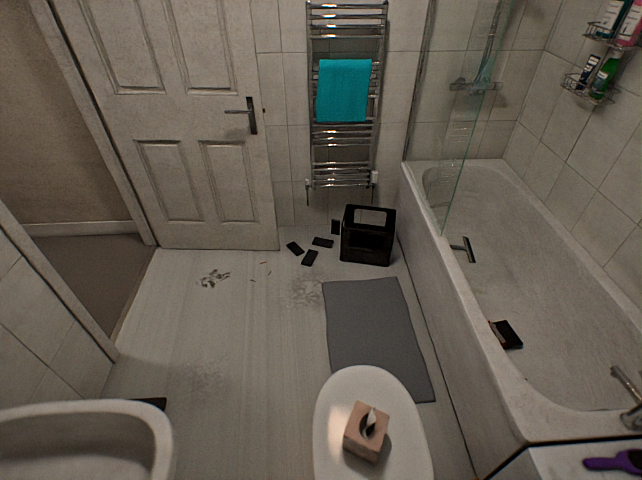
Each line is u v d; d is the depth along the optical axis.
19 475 0.842
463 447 1.512
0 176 2.192
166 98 1.719
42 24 1.539
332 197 2.478
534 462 0.996
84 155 2.135
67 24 1.509
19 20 1.652
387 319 2.000
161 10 1.467
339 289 2.161
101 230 2.518
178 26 1.510
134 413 0.824
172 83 1.669
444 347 1.667
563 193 1.800
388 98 2.025
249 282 2.211
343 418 1.165
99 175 2.234
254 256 2.387
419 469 1.058
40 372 1.313
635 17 1.287
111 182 2.274
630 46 1.349
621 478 0.967
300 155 2.236
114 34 1.535
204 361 1.805
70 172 2.206
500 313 1.894
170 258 2.368
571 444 1.030
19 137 2.032
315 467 1.067
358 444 1.007
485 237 2.333
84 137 2.058
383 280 2.217
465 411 1.461
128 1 1.451
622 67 1.439
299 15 1.717
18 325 1.223
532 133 2.025
